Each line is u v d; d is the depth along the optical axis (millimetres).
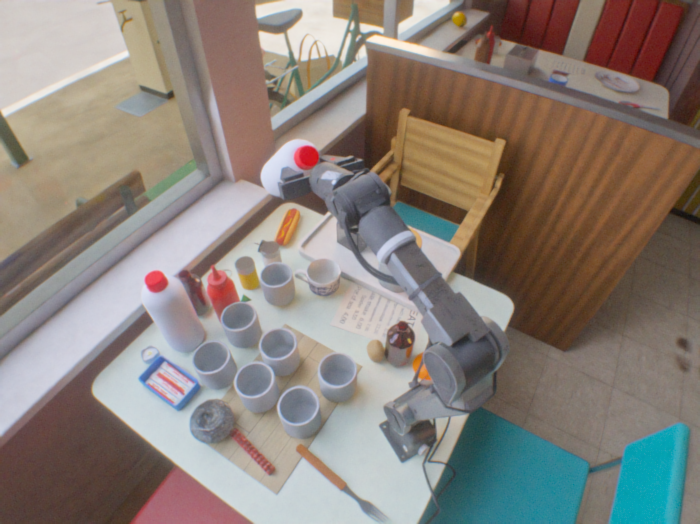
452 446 830
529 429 1585
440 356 482
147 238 1114
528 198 1415
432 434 769
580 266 1480
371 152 1651
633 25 2306
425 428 768
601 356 1801
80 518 1221
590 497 1416
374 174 575
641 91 1955
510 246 1593
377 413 873
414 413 689
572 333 1714
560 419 1611
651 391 1689
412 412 694
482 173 1322
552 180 1324
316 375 927
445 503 992
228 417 812
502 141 1232
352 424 857
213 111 1099
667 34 2237
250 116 1208
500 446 1085
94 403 1107
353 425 855
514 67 1964
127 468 1347
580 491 1008
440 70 1279
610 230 1325
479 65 1230
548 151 1267
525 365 1769
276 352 947
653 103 1875
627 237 1307
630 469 842
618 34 2378
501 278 1728
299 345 976
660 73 2466
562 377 1733
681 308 1985
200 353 876
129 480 1361
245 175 1301
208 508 969
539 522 961
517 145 1310
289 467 796
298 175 675
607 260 1403
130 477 1360
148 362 926
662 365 1772
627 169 1169
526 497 1000
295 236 1212
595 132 1152
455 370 475
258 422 853
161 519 947
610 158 1176
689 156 1051
